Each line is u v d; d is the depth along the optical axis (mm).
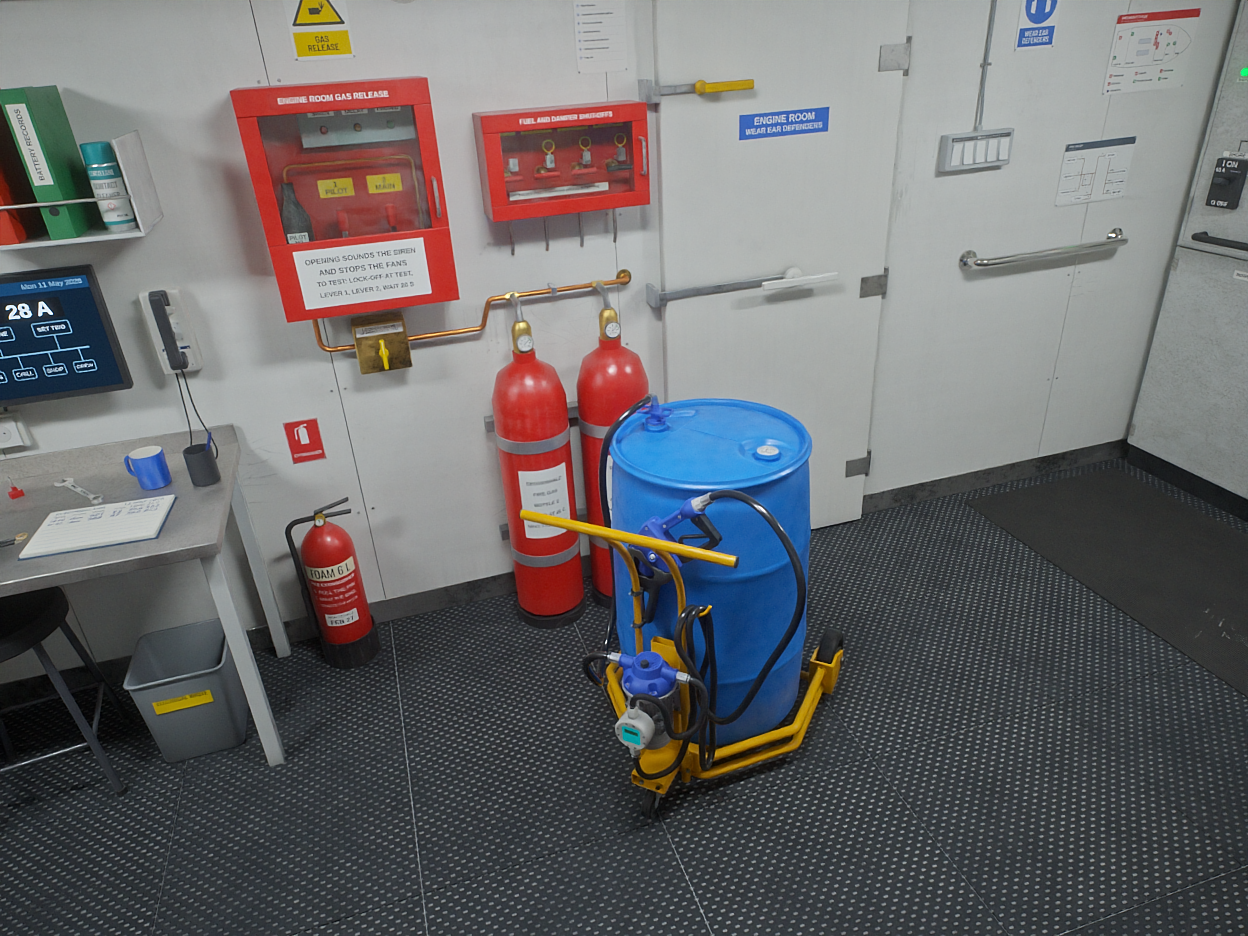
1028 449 3602
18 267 2222
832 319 2972
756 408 2276
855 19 2546
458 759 2407
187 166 2236
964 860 2032
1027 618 2821
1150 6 2880
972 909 1921
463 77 2341
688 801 2229
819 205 2770
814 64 2567
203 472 2289
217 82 2177
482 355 2698
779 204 2727
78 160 2119
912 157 2854
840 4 2514
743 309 2850
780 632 2135
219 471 2343
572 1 2342
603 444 2107
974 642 2729
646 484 1980
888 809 2173
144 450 2324
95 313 2218
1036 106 2913
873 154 2751
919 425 3366
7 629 2119
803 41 2527
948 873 2004
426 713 2581
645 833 2148
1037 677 2571
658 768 2162
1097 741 2337
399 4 2223
